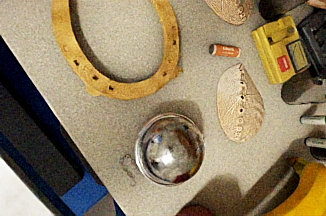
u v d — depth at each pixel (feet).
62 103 0.756
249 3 0.976
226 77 0.973
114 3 0.835
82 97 0.780
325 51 1.175
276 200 1.077
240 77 0.959
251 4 0.993
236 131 0.928
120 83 0.773
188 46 0.939
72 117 0.765
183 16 0.937
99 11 0.813
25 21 0.725
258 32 1.012
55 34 0.703
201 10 0.970
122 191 0.815
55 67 0.753
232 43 1.022
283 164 1.103
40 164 2.357
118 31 0.836
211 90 0.970
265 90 1.081
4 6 0.705
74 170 2.475
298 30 1.105
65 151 2.680
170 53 0.862
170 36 0.869
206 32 0.974
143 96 0.804
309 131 1.181
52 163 2.399
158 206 0.862
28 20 0.729
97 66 0.803
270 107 1.088
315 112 1.204
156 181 0.755
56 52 0.756
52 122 2.709
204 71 0.961
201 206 0.907
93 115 0.791
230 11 0.960
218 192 0.961
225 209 0.970
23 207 0.664
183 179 0.694
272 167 1.076
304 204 0.779
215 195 0.955
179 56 0.922
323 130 1.222
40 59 0.737
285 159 1.109
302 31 1.086
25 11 0.727
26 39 0.725
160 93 0.885
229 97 0.932
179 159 0.659
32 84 2.648
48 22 0.750
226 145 0.985
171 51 0.865
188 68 0.934
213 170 0.956
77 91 0.775
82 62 0.729
